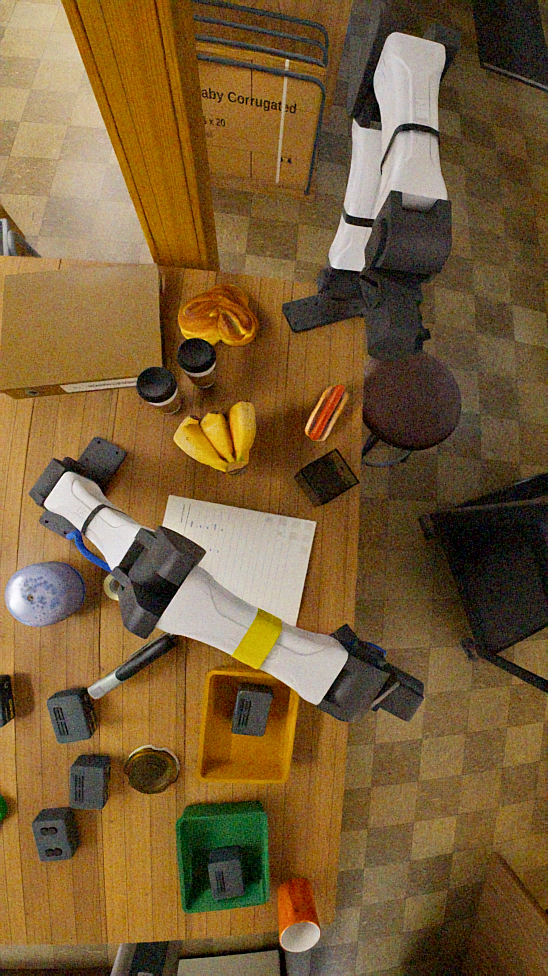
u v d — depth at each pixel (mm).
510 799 1510
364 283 395
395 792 1416
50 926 537
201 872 590
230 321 621
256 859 610
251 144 1264
